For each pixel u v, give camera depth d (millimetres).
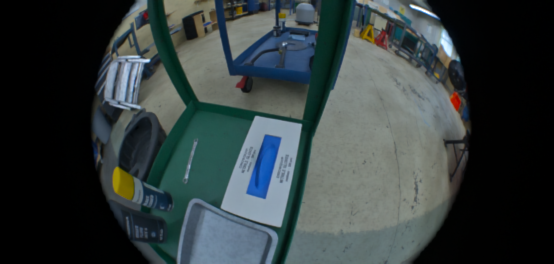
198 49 1293
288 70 514
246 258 176
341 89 739
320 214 358
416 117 627
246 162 262
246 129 393
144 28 746
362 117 609
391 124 583
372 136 538
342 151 498
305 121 353
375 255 202
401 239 201
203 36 1765
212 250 175
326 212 361
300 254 270
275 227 234
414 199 308
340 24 147
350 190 401
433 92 1006
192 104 415
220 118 418
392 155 471
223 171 312
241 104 651
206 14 2110
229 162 329
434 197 248
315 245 289
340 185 416
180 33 1702
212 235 203
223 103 658
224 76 819
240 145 360
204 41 1517
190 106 406
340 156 486
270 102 659
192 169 307
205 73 867
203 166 316
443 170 322
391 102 700
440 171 331
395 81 900
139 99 763
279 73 536
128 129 356
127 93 542
